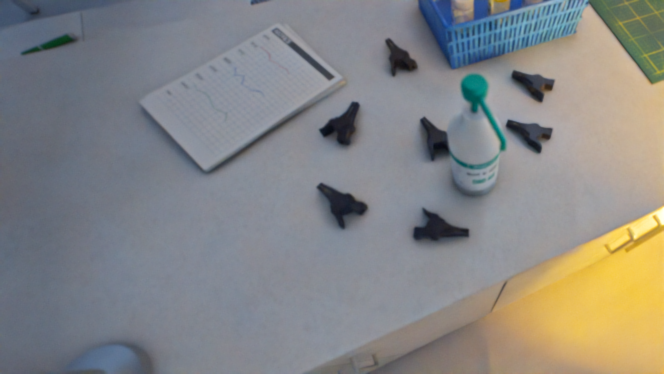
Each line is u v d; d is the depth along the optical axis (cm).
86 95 52.1
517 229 49.6
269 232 46.6
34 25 86.4
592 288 154.7
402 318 43.8
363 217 48.4
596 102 59.6
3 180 46.3
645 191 53.8
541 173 53.4
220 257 44.8
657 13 69.2
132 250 44.3
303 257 45.7
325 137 52.7
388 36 61.4
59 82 52.6
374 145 52.9
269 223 47.0
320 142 52.3
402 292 45.0
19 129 49.2
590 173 54.2
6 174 46.6
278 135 52.2
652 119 59.2
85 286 42.3
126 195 46.9
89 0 192.8
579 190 52.9
